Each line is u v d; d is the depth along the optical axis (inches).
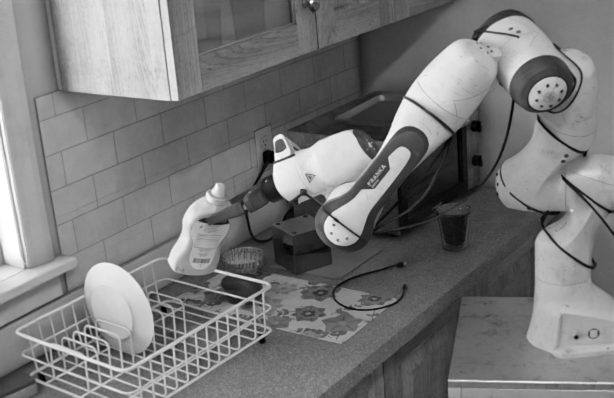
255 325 81.60
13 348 81.48
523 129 109.45
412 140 67.14
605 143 104.50
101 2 76.50
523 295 108.53
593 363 77.10
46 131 82.05
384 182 68.05
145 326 78.57
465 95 66.65
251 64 81.65
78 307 86.85
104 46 77.83
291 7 85.29
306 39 87.23
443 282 91.56
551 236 77.50
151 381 72.79
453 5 109.38
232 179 102.41
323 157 71.31
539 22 104.35
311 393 75.27
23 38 79.01
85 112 85.23
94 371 79.11
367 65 118.22
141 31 75.08
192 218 75.52
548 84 64.76
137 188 91.56
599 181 74.66
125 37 76.23
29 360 83.04
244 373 78.91
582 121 70.46
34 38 79.91
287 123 108.67
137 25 75.12
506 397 76.38
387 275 94.01
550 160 73.27
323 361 79.72
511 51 66.49
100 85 79.48
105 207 88.63
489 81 66.81
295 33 85.85
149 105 91.37
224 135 100.48
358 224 68.92
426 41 112.74
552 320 78.59
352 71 117.53
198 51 76.55
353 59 117.37
